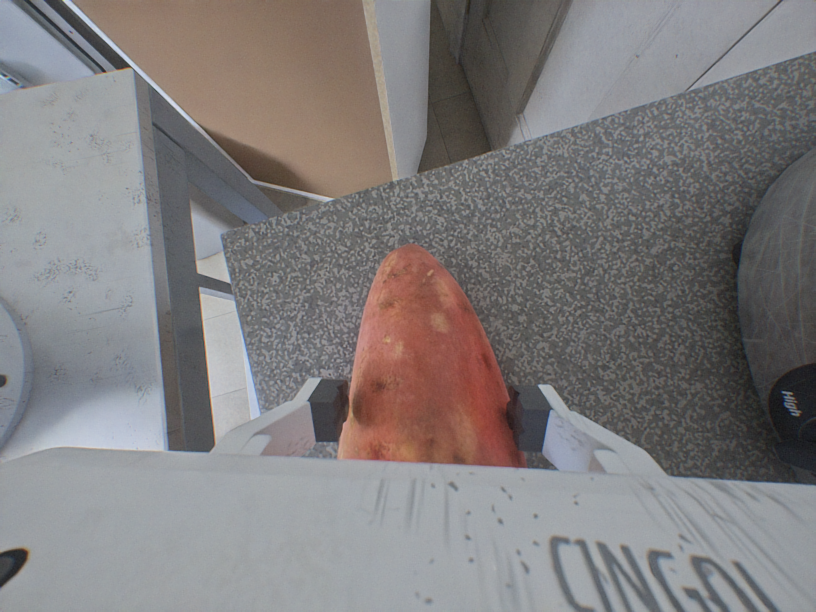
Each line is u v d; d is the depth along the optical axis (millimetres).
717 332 171
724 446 164
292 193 1158
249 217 436
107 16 576
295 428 94
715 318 171
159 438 212
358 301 183
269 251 189
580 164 185
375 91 580
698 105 185
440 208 186
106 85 243
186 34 567
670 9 428
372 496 55
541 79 752
